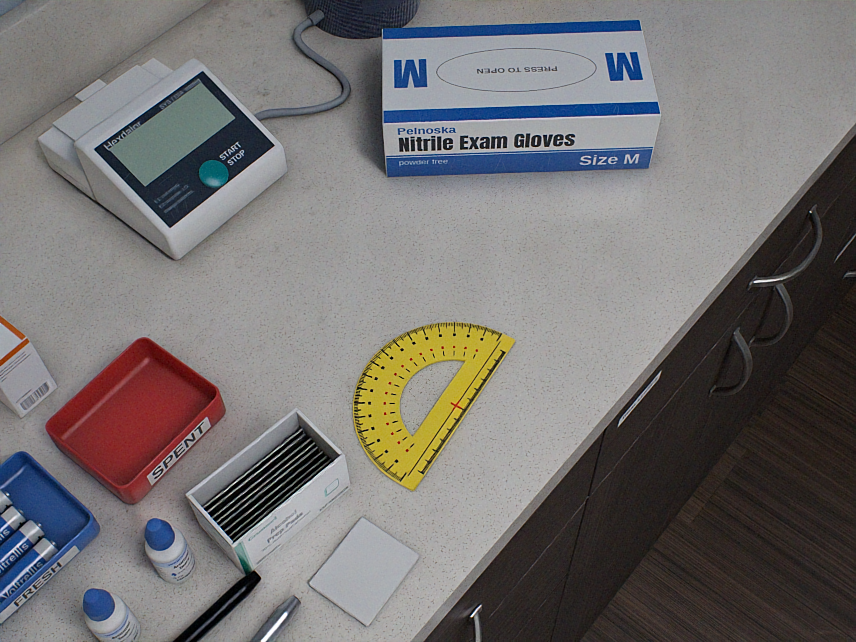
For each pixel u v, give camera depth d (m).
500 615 0.880
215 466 0.752
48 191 0.907
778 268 1.047
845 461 1.737
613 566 1.308
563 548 0.944
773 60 0.985
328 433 0.766
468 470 0.747
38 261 0.863
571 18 1.025
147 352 0.796
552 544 0.890
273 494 0.706
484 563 0.724
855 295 1.930
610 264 0.850
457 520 0.725
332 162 0.920
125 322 0.826
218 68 0.993
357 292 0.839
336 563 0.704
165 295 0.841
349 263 0.856
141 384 0.788
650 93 0.870
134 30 0.990
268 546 0.701
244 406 0.780
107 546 0.718
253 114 0.957
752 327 1.125
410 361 0.798
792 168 0.906
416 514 0.728
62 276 0.854
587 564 1.119
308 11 1.024
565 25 0.921
